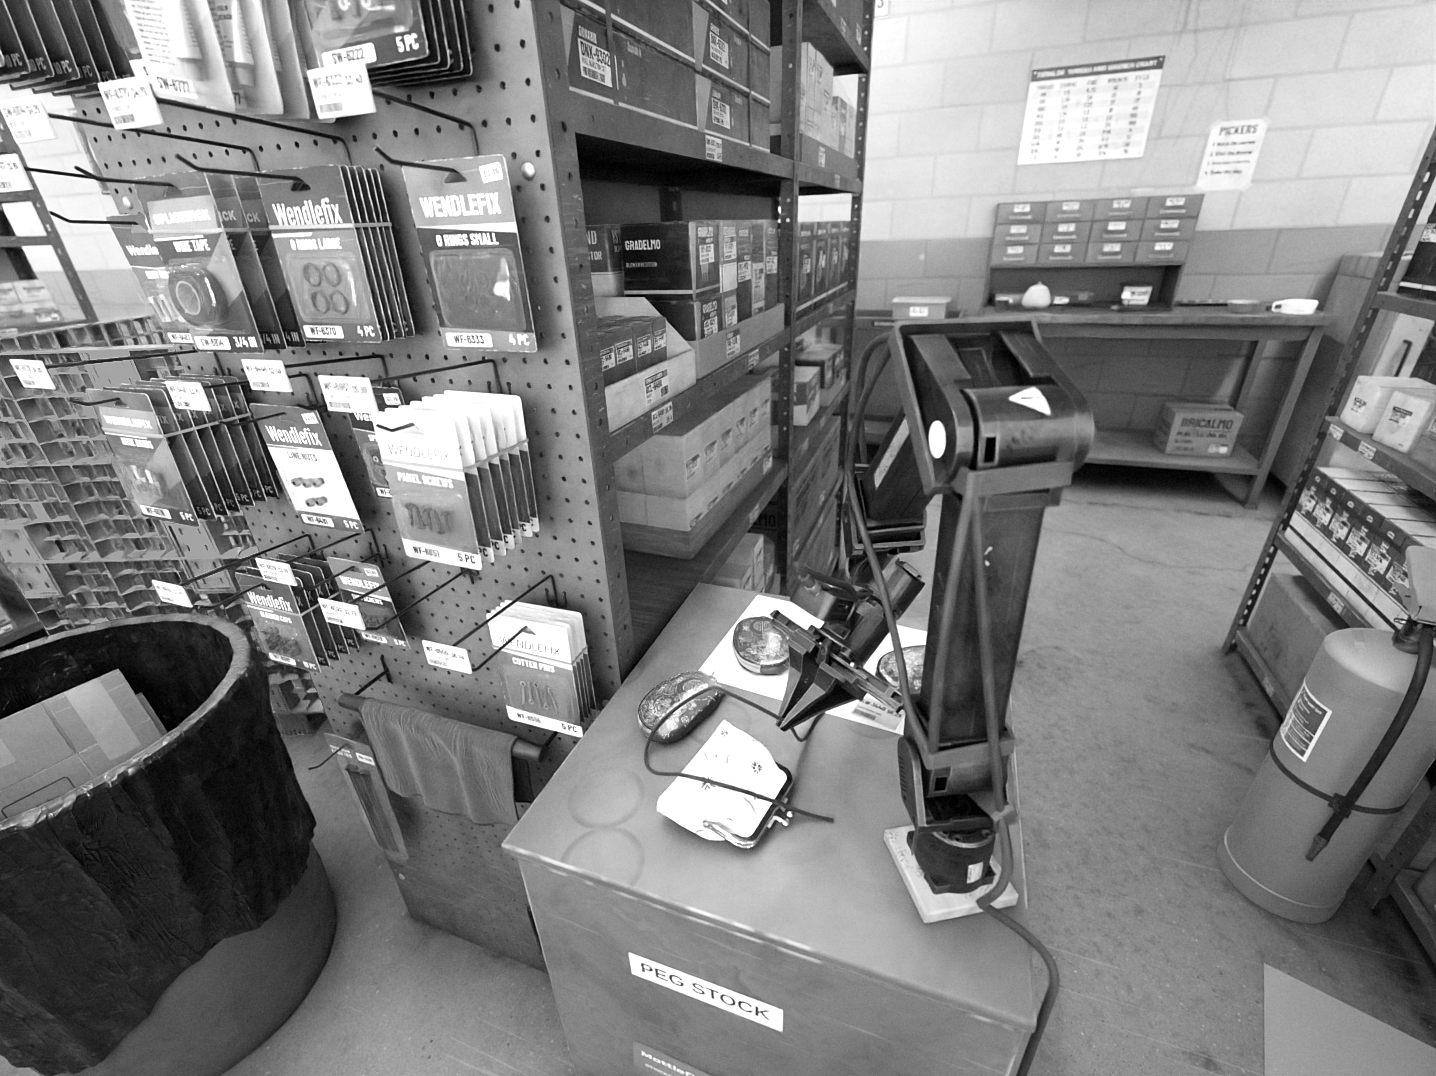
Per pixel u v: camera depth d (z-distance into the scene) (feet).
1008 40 10.003
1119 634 7.199
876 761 2.150
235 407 2.604
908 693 1.596
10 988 2.798
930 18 10.210
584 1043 2.360
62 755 3.687
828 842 1.875
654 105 2.455
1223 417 10.099
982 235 11.265
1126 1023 3.750
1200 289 10.541
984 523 1.303
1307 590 5.917
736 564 4.699
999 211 10.197
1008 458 1.231
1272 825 4.161
